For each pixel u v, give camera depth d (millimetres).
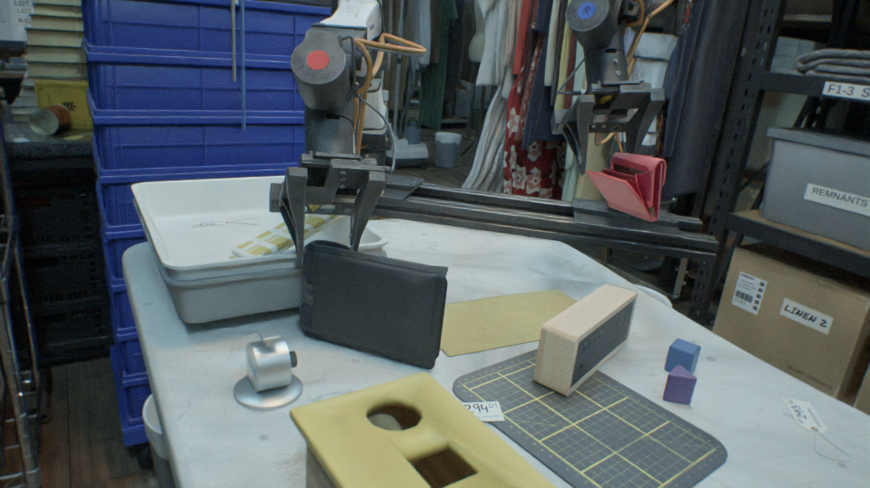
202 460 493
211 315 673
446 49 5287
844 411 645
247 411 561
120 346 1447
